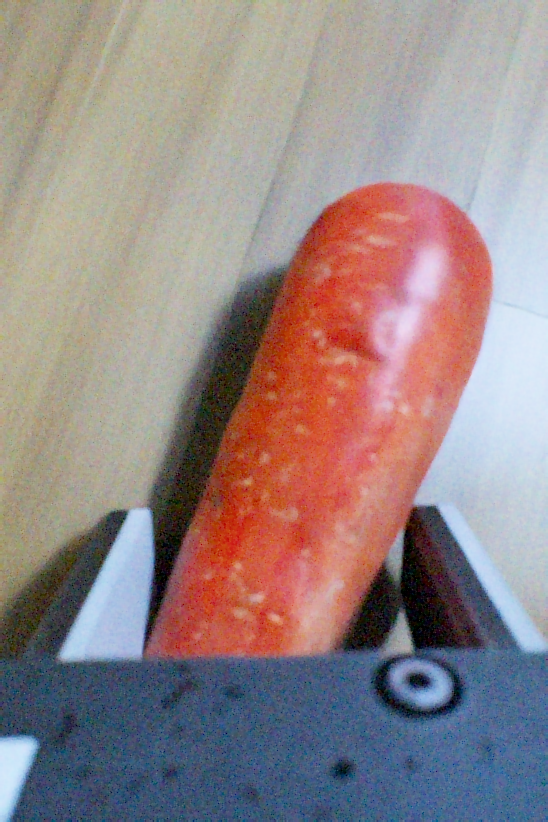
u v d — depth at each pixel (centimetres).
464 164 16.6
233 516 11.6
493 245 16.3
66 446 14.7
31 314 15.1
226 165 16.1
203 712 6.2
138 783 5.5
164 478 14.8
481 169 16.6
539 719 6.1
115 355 15.2
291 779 5.5
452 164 16.6
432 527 12.1
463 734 5.9
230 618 11.1
